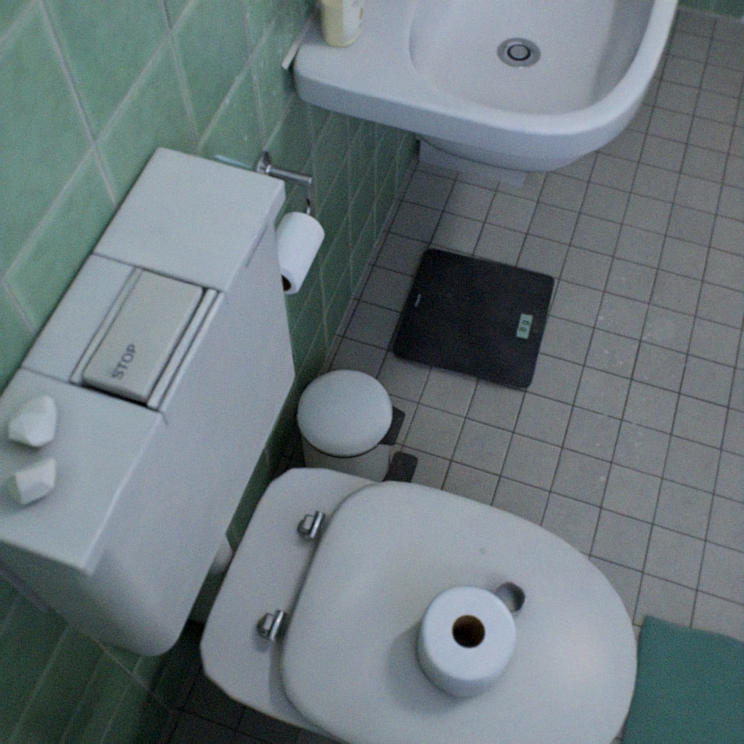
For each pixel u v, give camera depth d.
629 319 2.005
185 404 0.806
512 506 1.784
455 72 1.371
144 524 0.795
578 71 1.374
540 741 1.139
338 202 1.656
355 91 1.163
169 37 0.870
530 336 1.953
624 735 1.565
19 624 0.924
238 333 0.891
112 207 0.858
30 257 0.749
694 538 1.753
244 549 1.311
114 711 1.291
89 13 0.729
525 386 1.892
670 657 1.631
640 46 1.208
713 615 1.679
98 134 0.795
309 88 1.188
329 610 1.218
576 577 1.245
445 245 2.105
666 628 1.657
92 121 0.780
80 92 0.750
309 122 1.362
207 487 0.940
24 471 0.691
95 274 0.819
